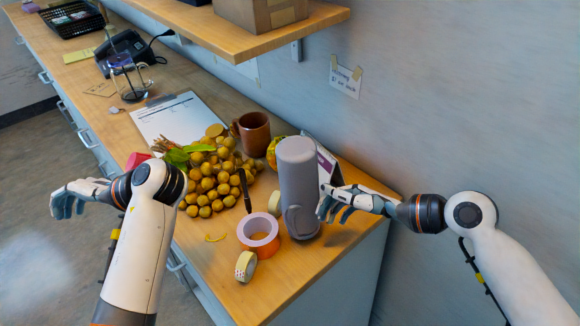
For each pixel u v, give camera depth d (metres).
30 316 1.556
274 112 1.059
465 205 0.466
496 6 0.458
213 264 0.679
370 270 0.923
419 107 0.633
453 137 0.608
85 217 1.978
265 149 0.899
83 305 1.581
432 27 0.540
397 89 0.652
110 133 1.029
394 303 1.060
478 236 0.457
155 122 1.052
